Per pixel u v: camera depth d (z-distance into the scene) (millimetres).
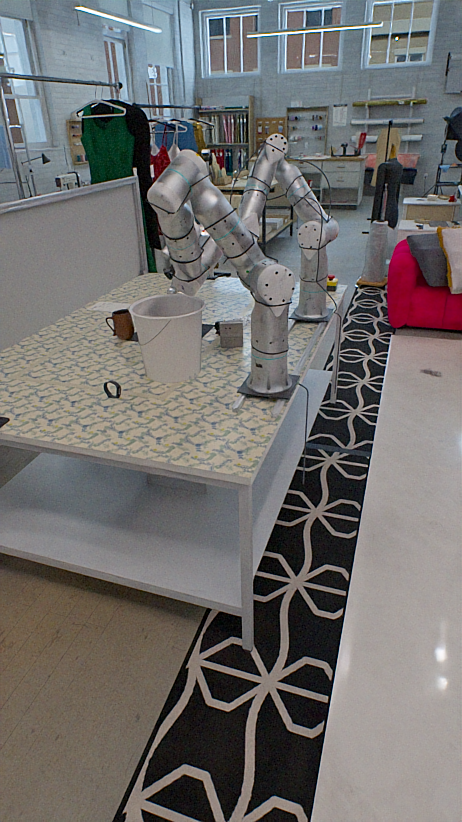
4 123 2645
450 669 1714
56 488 2264
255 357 1735
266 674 1715
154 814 1378
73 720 1606
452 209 5395
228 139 12132
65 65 7643
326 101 11322
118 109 3393
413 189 11606
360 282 5548
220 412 1706
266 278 1559
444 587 2011
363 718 1584
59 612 1964
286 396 1735
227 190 6435
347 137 11526
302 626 1873
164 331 1791
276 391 1755
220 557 1879
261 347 1699
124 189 2972
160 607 1970
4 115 2628
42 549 1941
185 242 1608
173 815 1375
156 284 3073
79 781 1456
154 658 1784
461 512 2385
